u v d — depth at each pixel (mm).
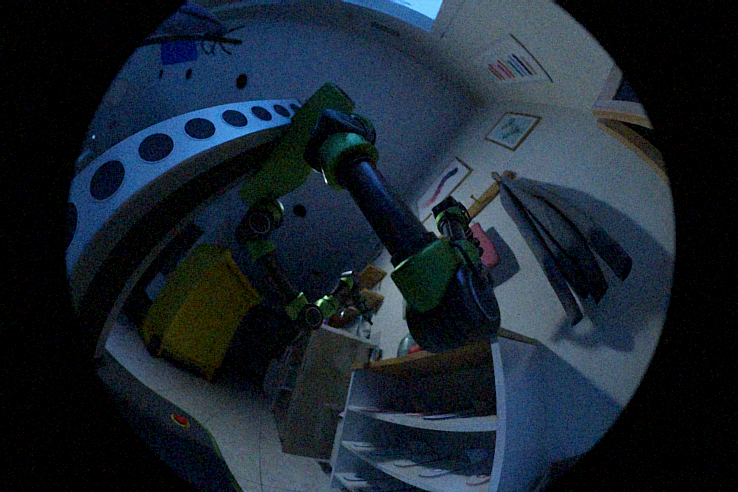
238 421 521
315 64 1429
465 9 223
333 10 615
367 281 1796
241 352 3703
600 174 238
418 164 2238
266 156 466
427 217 1453
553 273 296
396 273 208
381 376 663
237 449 233
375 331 1310
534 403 166
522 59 332
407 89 1591
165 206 158
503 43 318
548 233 378
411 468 184
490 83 849
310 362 855
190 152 153
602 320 157
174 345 680
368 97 1724
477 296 160
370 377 639
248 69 1361
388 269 1705
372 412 394
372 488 166
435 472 140
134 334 407
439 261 184
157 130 95
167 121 108
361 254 3006
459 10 251
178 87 1164
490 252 635
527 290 463
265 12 569
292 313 540
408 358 412
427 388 587
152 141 91
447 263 183
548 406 165
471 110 1532
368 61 1390
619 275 105
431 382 593
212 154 200
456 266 185
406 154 2172
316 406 684
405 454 280
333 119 259
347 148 245
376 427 475
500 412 144
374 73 1498
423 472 149
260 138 319
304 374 789
